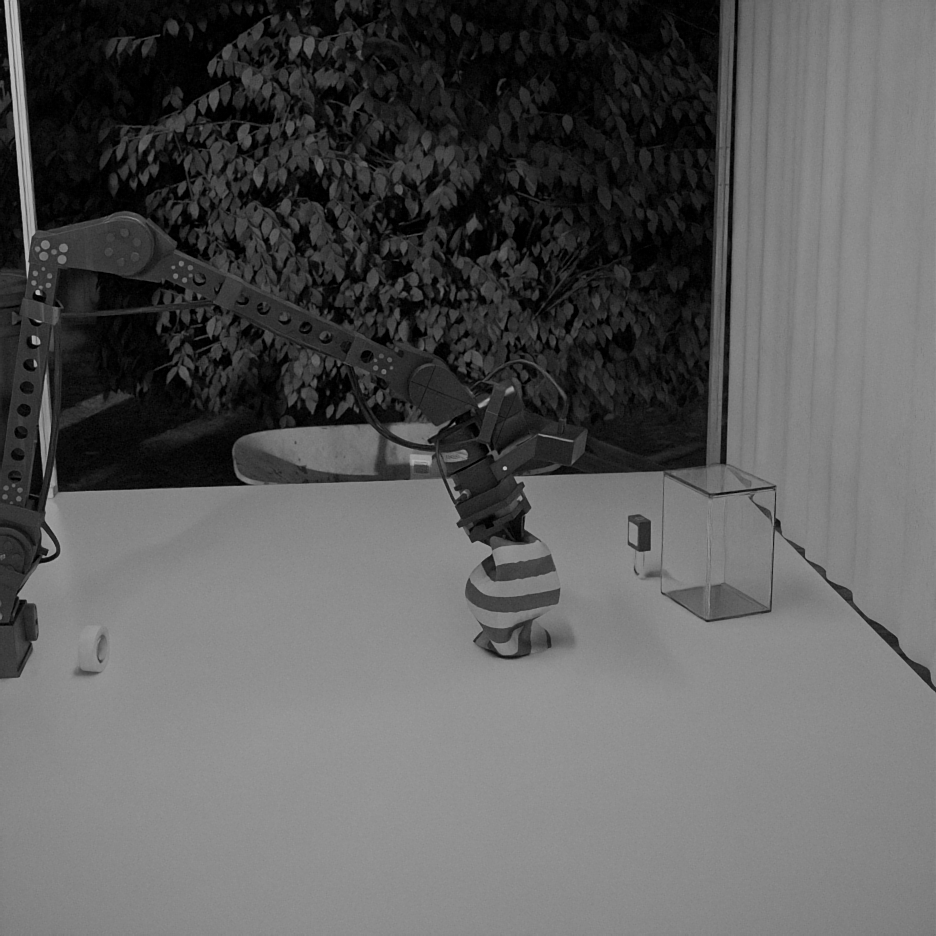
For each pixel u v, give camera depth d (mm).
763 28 2469
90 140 4260
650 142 4630
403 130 3884
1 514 1860
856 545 2100
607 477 2751
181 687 1854
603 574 2240
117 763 1656
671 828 1506
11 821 1532
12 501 1861
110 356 4898
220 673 1895
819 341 2214
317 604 2129
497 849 1470
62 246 1770
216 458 6064
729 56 2596
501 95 4236
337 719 1760
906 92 1880
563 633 2014
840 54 2102
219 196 4194
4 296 5282
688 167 4047
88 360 8023
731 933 1326
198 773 1631
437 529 2460
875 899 1377
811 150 2240
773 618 2060
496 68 4635
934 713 1761
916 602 1896
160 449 6233
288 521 2509
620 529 2451
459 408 1897
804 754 1662
